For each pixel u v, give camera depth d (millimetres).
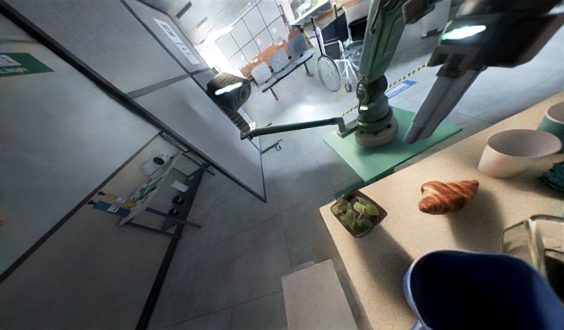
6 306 885
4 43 1489
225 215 1831
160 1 3207
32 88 1517
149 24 1120
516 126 320
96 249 1349
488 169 285
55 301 1040
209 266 1441
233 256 1368
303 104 2710
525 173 269
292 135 2210
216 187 2441
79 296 1140
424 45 1881
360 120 509
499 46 123
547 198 237
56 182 1345
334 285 590
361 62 356
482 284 187
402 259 287
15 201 1109
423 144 434
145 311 1407
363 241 341
